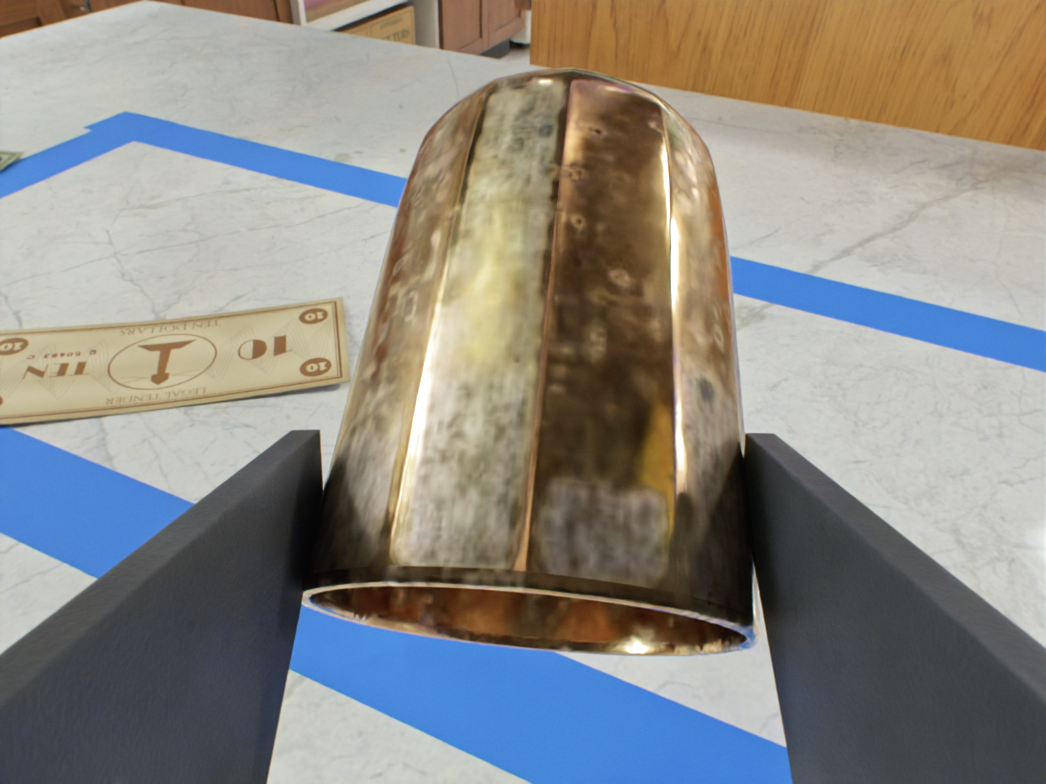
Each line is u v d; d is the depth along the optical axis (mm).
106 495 269
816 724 88
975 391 330
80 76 608
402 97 594
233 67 637
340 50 684
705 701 216
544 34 751
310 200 452
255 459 103
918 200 478
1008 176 512
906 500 279
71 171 472
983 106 632
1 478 273
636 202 121
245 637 89
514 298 110
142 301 364
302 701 213
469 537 95
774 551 104
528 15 3077
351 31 2190
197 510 83
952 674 60
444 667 222
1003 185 500
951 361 347
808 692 91
